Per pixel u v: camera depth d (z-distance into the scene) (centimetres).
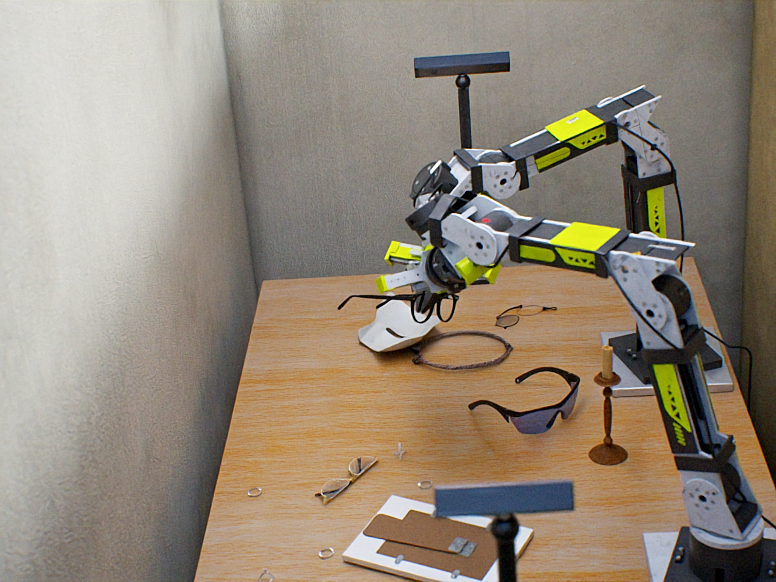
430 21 289.5
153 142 225.2
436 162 222.0
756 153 289.1
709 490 188.1
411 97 296.9
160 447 219.6
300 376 256.1
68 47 180.9
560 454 228.1
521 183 223.0
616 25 288.0
